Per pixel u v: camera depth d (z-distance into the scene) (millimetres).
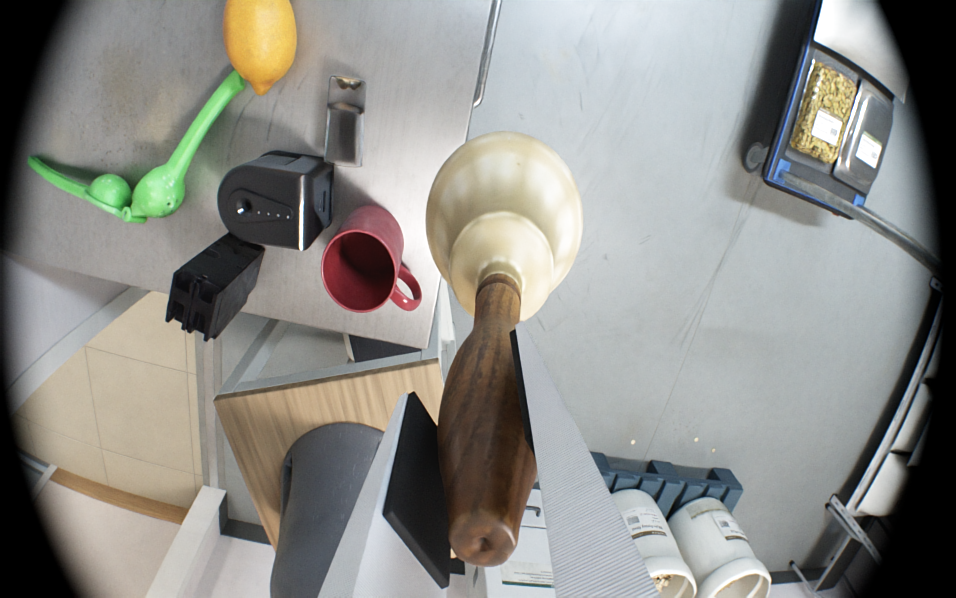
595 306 1547
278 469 680
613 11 1227
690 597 1440
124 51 431
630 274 1515
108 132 458
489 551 74
